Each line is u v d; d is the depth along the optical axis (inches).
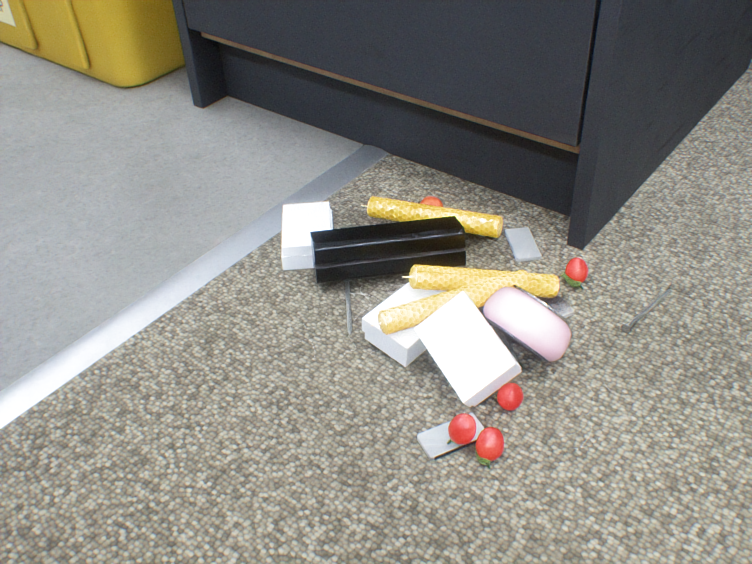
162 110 41.34
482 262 30.66
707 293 28.82
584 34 26.25
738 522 21.61
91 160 37.64
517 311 24.66
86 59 43.24
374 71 32.70
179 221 33.51
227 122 40.12
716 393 25.14
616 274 29.82
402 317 25.69
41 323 28.83
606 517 21.83
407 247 28.89
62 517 22.48
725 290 28.91
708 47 34.83
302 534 21.75
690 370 25.93
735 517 21.72
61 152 38.30
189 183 35.80
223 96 42.13
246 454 23.91
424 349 26.93
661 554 20.94
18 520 22.47
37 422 25.22
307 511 22.30
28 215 34.23
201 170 36.63
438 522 21.88
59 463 23.94
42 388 26.22
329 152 37.51
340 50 33.24
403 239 28.78
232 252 31.53
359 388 25.81
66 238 32.84
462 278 27.23
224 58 40.90
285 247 30.10
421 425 24.53
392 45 31.41
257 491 22.88
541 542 21.31
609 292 29.04
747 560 20.75
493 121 30.34
